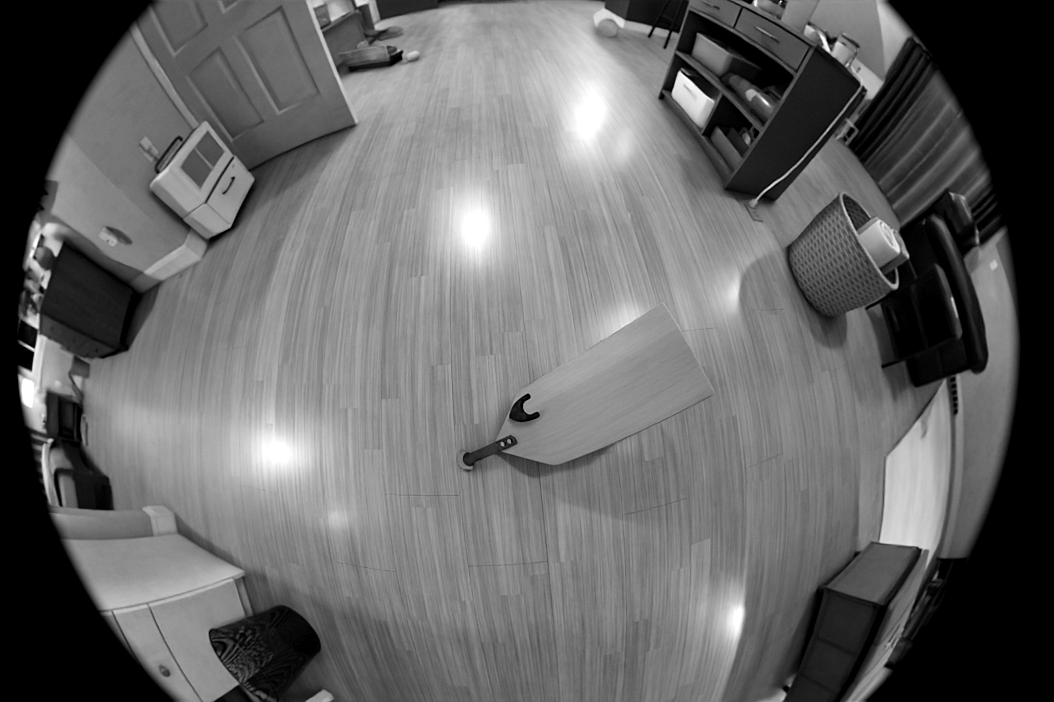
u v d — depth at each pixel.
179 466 0.566
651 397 0.451
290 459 0.623
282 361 0.711
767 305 0.772
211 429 0.629
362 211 0.876
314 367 0.707
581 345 0.729
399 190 0.902
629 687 0.402
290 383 0.691
